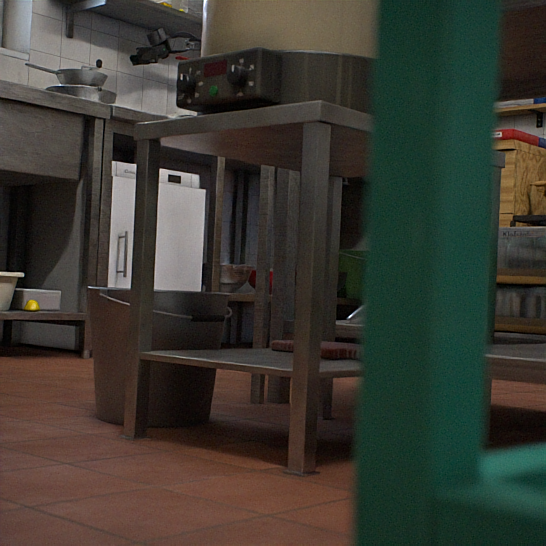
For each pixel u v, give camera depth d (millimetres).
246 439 1728
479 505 303
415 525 319
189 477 1359
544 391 2949
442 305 319
